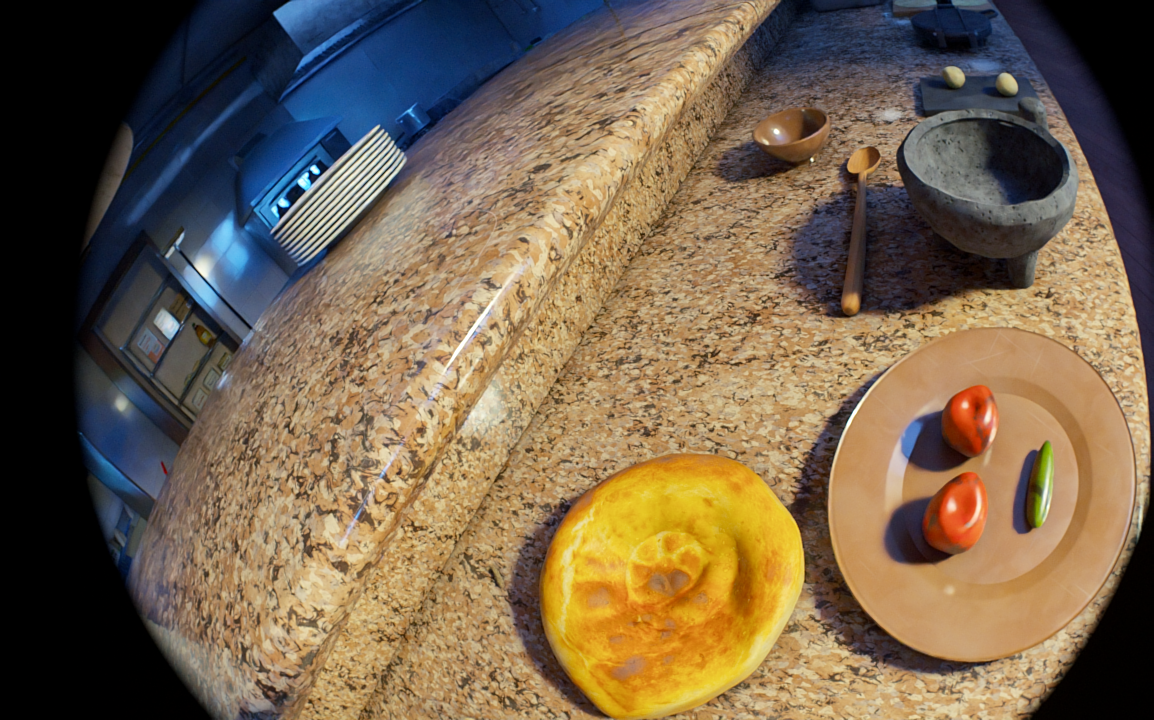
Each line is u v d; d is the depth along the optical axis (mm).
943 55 680
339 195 472
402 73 3684
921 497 305
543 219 230
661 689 279
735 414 452
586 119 306
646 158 293
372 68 3448
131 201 2010
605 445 506
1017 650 181
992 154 384
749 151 748
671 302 600
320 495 175
